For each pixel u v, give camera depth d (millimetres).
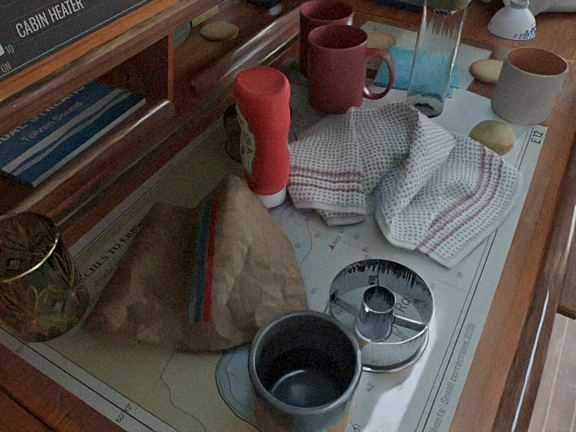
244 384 413
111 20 466
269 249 474
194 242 482
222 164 620
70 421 391
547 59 651
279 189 542
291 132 612
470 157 593
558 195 573
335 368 383
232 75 775
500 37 861
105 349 437
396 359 406
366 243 523
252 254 460
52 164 610
